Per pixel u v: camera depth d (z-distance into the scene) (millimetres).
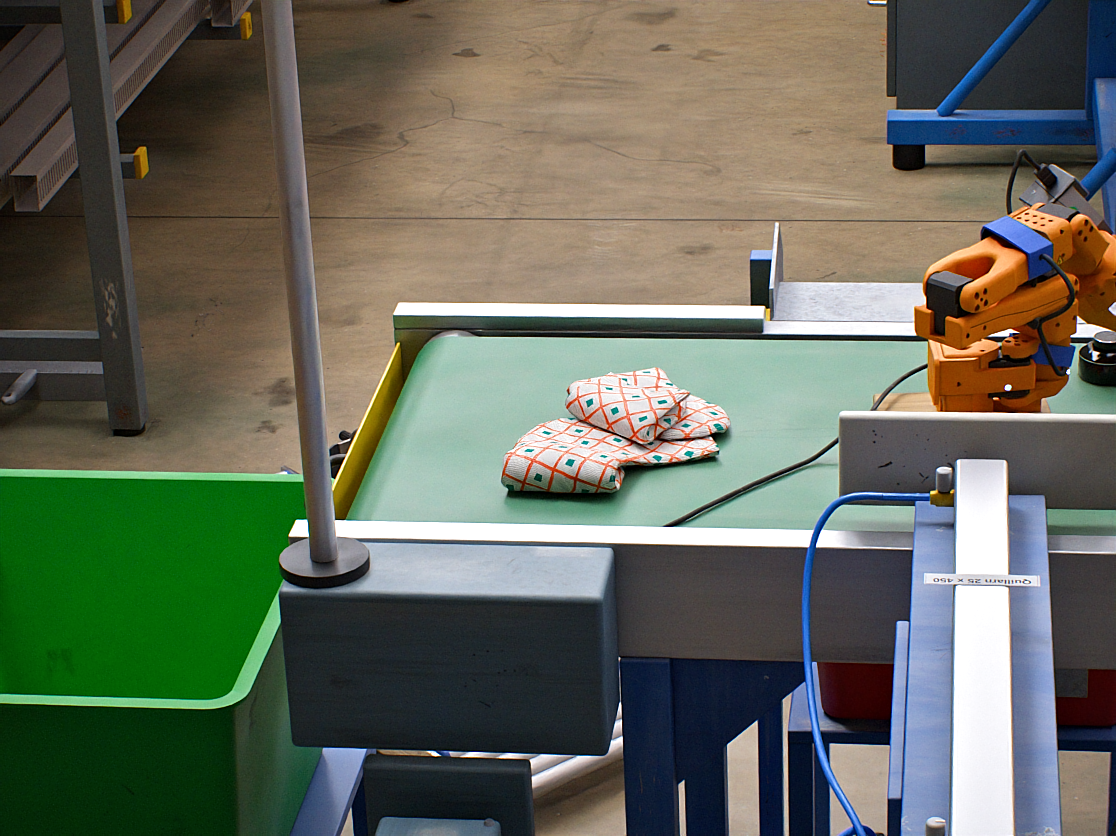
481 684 2217
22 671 2886
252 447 4375
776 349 2610
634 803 2341
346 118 5773
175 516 2804
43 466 4346
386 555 2251
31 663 2882
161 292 4966
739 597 2256
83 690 2884
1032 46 5419
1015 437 2236
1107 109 5070
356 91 5928
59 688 2887
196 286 4984
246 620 2833
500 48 6153
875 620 2249
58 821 2480
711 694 2310
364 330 4773
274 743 2601
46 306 4930
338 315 4837
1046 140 5294
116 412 4413
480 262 5028
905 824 1827
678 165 5436
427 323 2693
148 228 5253
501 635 2196
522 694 2216
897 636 2069
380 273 5002
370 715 2241
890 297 2717
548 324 2677
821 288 2745
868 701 2855
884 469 2262
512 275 4966
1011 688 1899
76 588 2846
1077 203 2434
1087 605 2219
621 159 5481
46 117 4712
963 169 5349
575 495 2356
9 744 2446
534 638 2194
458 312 2690
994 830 1744
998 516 2123
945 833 1751
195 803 2452
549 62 6049
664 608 2268
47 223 5300
